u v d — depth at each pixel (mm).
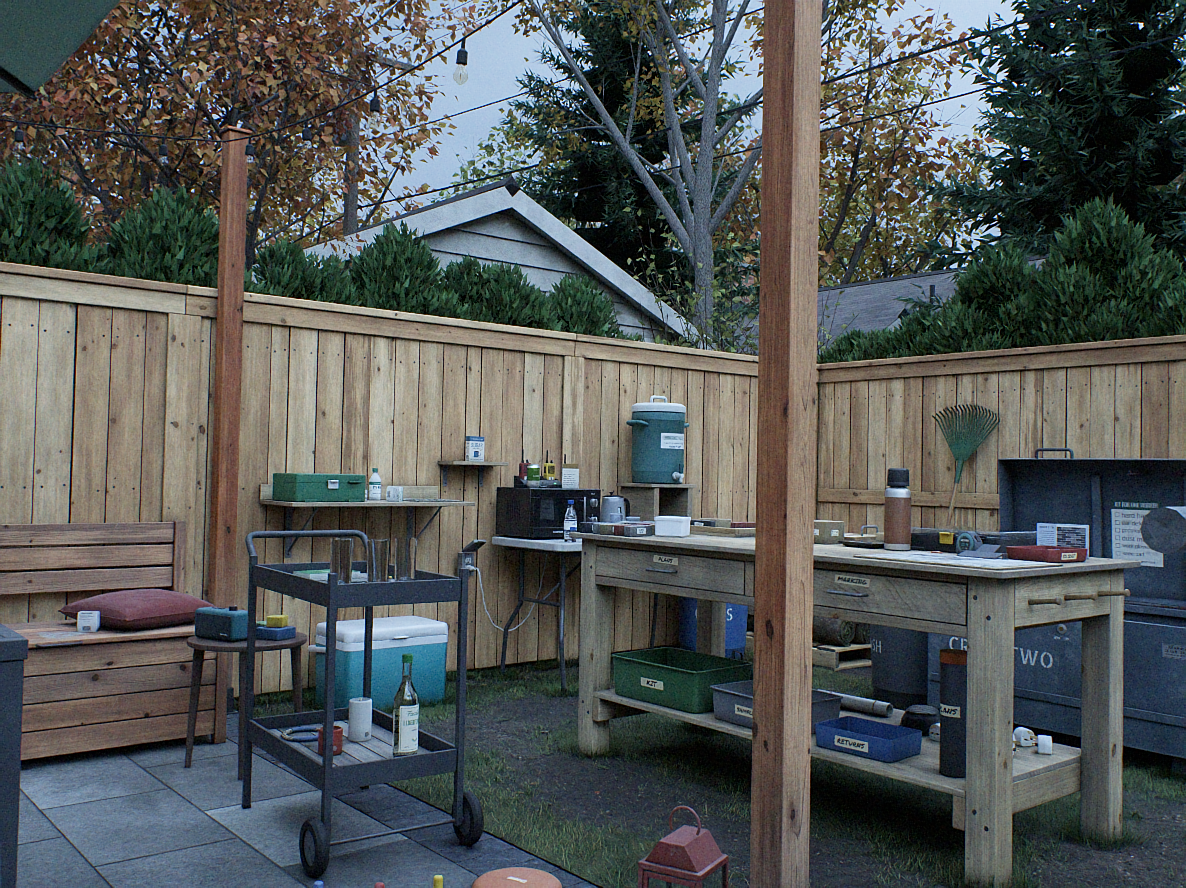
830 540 3808
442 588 3090
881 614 3137
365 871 2904
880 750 3189
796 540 2211
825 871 2971
